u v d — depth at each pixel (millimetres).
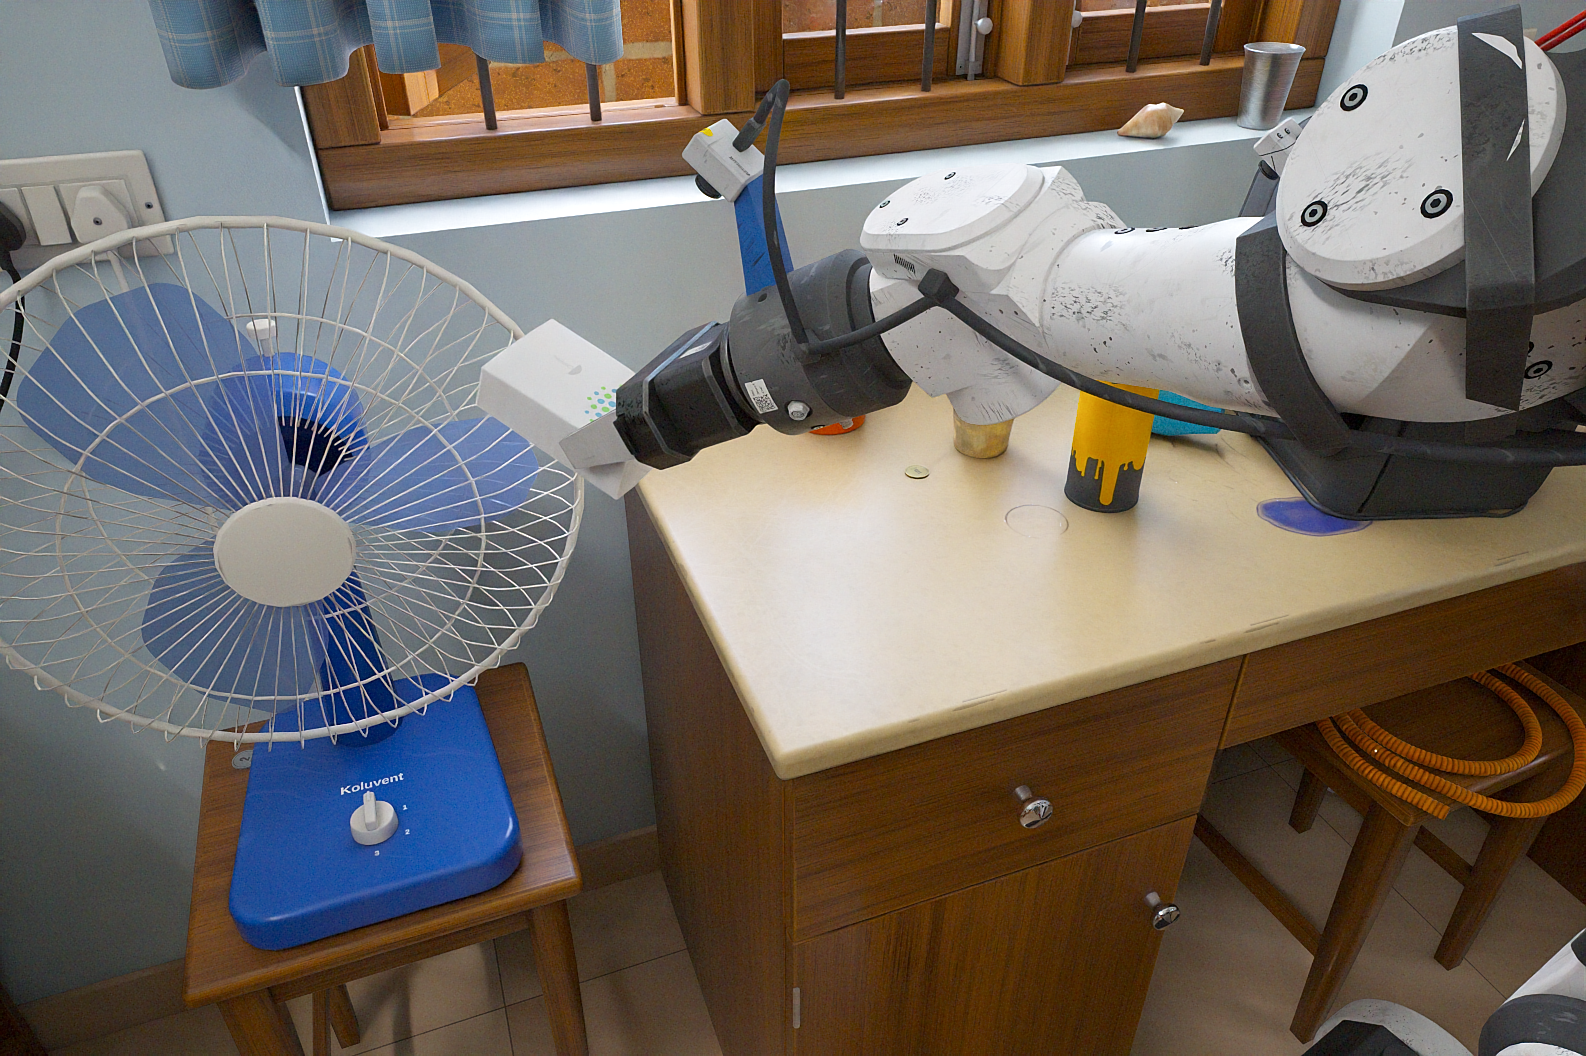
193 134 930
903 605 883
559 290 1109
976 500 1015
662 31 1777
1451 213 301
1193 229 427
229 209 968
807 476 1052
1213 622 864
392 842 945
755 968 1046
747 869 991
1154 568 925
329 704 1025
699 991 1433
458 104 1728
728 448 1098
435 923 933
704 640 973
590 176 1151
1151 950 1093
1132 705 874
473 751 1035
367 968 967
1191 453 1087
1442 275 309
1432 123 313
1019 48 1255
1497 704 1240
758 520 988
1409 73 323
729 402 620
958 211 502
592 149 1138
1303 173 344
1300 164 345
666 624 1143
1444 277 309
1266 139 755
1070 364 480
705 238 1134
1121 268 440
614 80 1790
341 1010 1333
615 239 1102
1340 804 1697
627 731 1448
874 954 927
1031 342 489
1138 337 431
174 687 1188
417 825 960
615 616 1344
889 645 841
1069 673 814
